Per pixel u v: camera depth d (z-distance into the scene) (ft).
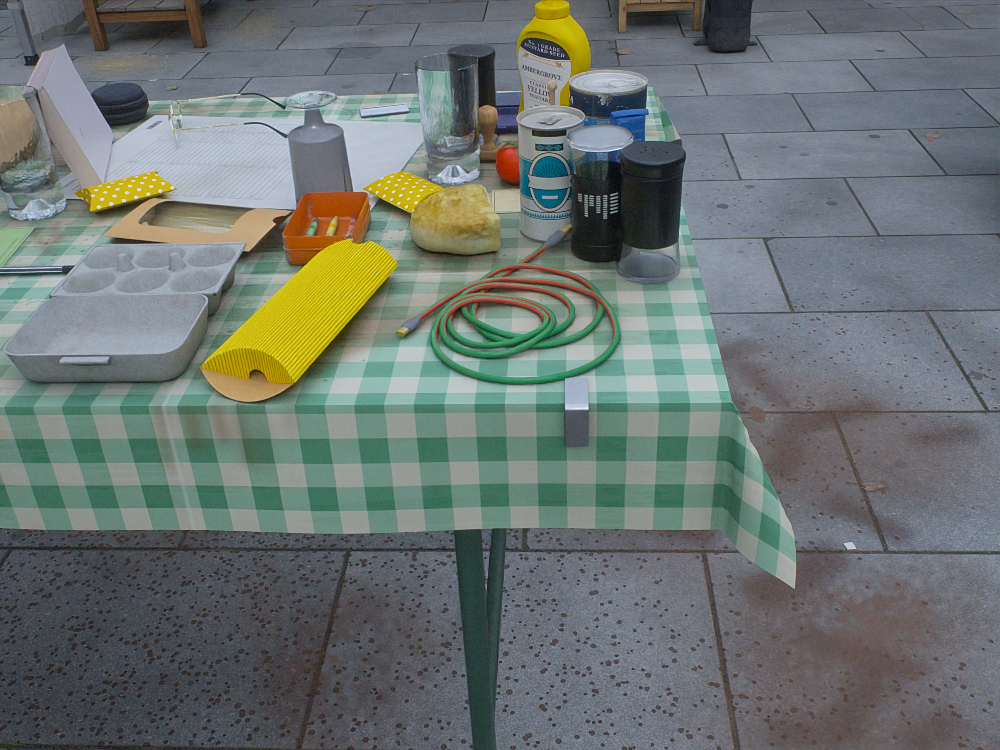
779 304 7.705
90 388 2.749
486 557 5.509
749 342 7.261
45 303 2.940
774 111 11.395
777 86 12.145
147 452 2.740
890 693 4.636
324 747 4.527
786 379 6.841
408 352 2.833
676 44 13.880
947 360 6.950
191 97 12.820
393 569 5.464
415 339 2.891
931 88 11.821
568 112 3.329
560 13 3.831
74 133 3.843
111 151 4.321
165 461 2.752
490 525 2.816
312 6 16.791
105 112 4.554
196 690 4.830
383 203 3.730
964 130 10.626
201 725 4.658
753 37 14.001
